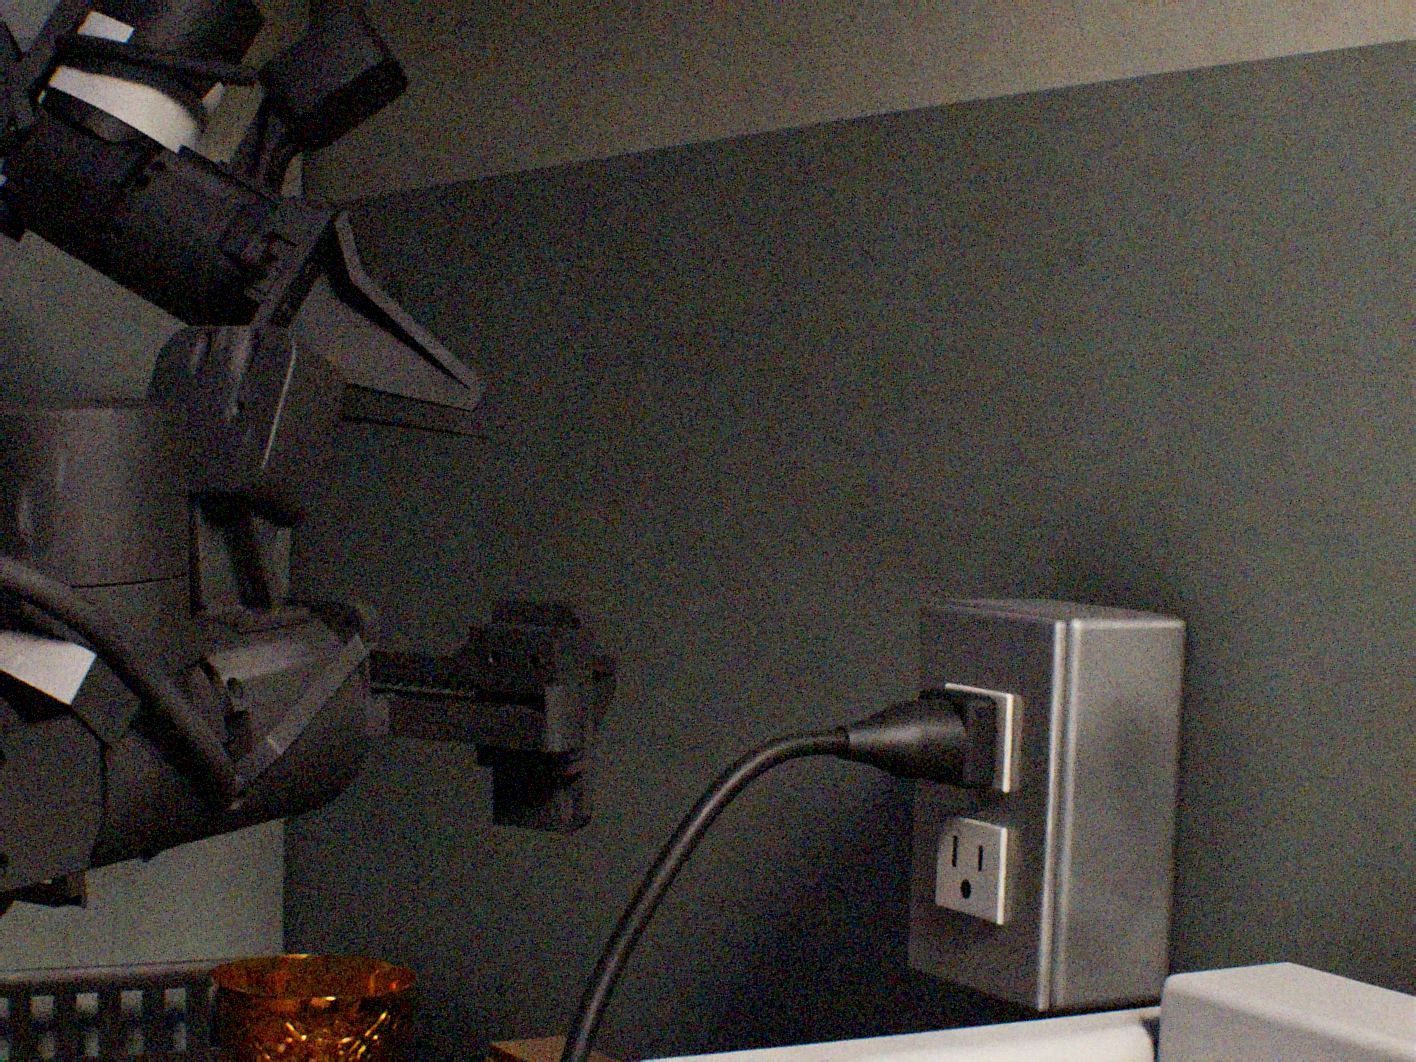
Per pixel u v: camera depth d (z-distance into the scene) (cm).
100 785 59.9
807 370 96.8
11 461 60.3
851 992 94.0
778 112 98.6
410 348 92.7
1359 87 71.1
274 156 96.4
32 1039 130.9
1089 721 75.9
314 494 68.6
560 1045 100.7
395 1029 104.3
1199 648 77.3
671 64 106.0
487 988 121.4
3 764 57.1
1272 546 74.5
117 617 61.4
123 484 61.2
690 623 104.5
